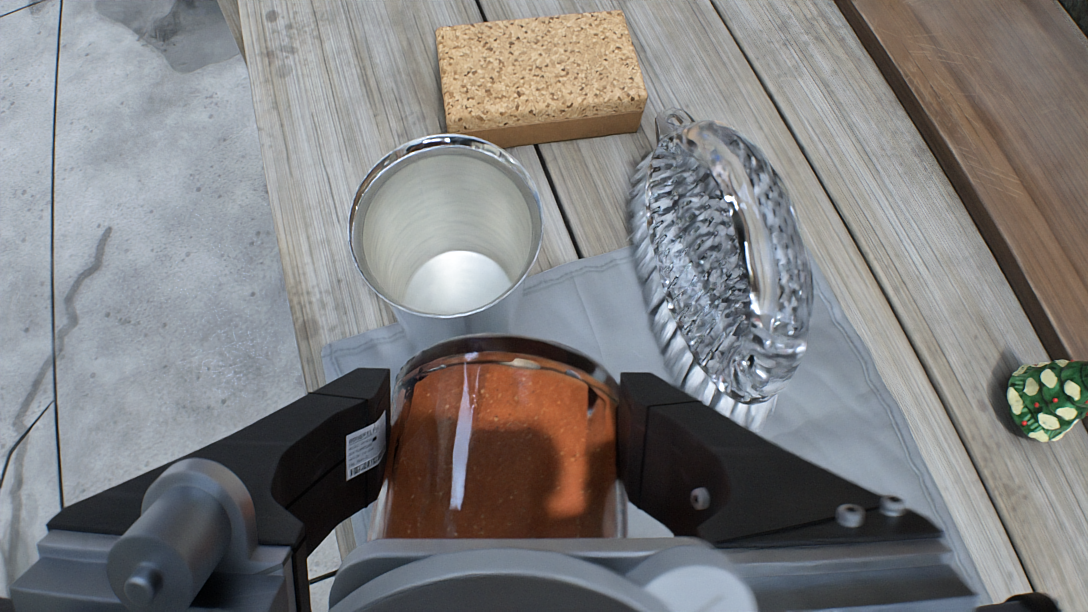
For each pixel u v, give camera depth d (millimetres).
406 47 372
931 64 374
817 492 110
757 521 101
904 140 365
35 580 80
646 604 66
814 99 373
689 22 393
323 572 999
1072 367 261
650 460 149
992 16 399
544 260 320
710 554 71
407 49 372
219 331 1153
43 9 1468
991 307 323
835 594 87
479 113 319
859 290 323
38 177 1267
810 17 402
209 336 1148
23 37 1429
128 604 74
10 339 1120
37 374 1097
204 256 1212
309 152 339
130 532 73
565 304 308
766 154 354
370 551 72
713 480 126
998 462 289
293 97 353
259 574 88
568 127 339
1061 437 280
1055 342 307
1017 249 323
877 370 304
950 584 88
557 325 304
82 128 1322
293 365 1135
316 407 140
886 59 378
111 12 1467
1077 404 258
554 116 330
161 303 1168
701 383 277
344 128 346
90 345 1126
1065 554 272
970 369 308
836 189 348
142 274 1190
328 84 358
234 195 1271
